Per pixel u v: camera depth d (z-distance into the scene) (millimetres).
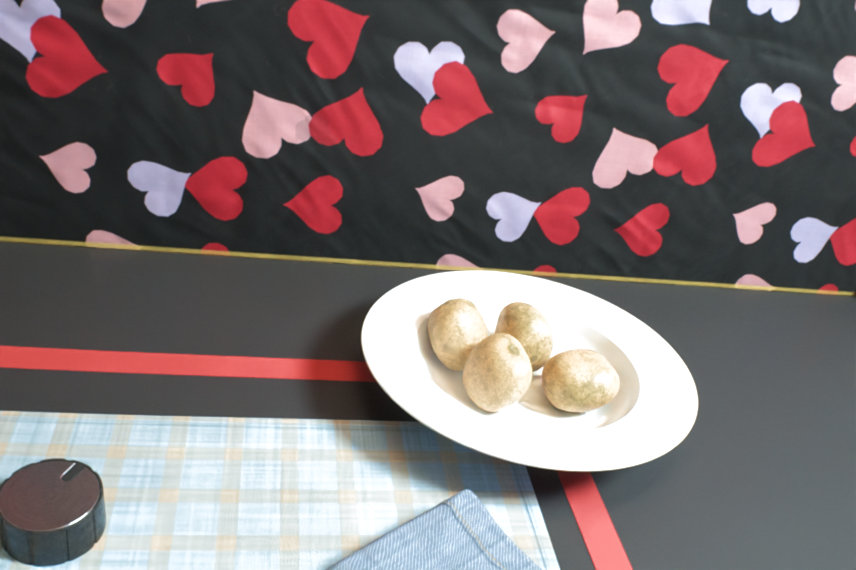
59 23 568
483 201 687
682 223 725
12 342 546
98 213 647
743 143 691
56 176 626
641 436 501
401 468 498
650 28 627
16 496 407
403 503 475
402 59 614
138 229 658
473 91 635
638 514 501
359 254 698
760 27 639
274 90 614
